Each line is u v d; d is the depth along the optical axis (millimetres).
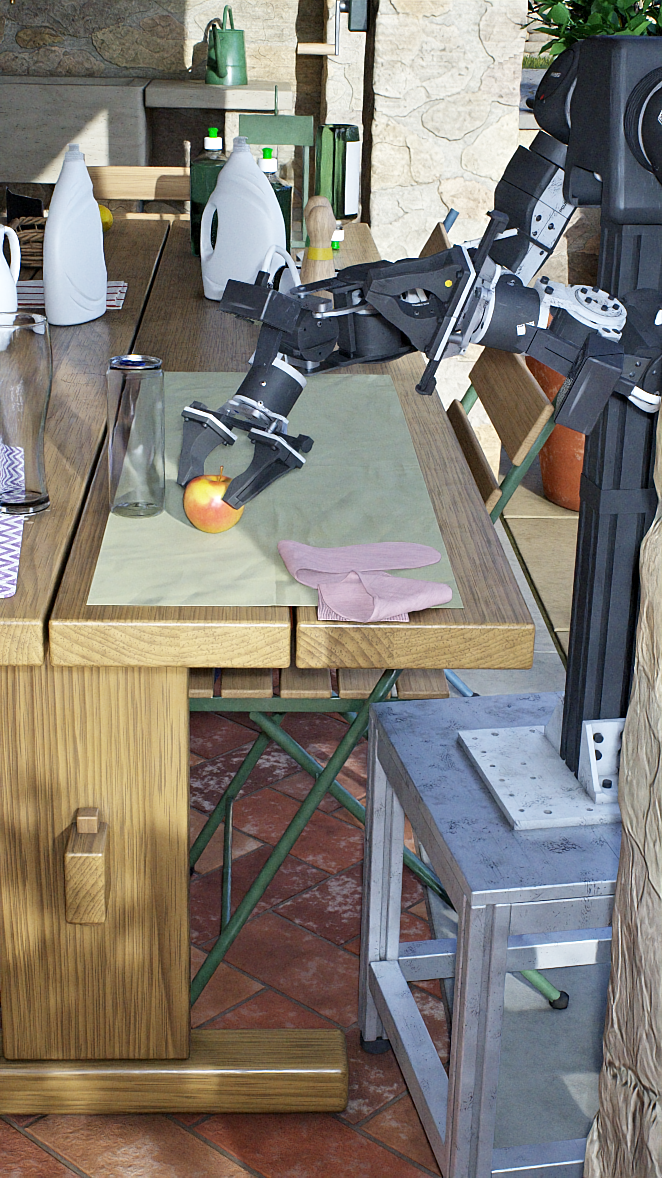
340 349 1762
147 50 6763
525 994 2300
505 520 4266
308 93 6847
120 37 6741
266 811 2775
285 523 1739
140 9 6710
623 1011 1240
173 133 6879
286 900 2519
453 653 1503
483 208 4002
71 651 1487
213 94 6330
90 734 1872
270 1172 1950
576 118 1654
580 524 1786
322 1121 2039
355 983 2316
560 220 1786
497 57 3885
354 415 2158
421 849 2670
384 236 4013
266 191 2758
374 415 2161
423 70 3893
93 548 1656
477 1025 1681
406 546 1672
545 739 1927
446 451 2014
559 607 3686
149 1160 1964
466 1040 1685
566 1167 1769
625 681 1813
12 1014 1993
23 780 1888
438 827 1746
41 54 6751
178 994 1993
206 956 2369
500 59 3886
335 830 2720
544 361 1418
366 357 1750
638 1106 1200
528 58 23365
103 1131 2010
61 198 2579
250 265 2788
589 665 1787
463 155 3963
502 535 4137
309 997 2282
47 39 6730
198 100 6336
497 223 1369
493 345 1424
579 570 1801
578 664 1813
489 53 3884
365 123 4144
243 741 3020
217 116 6867
